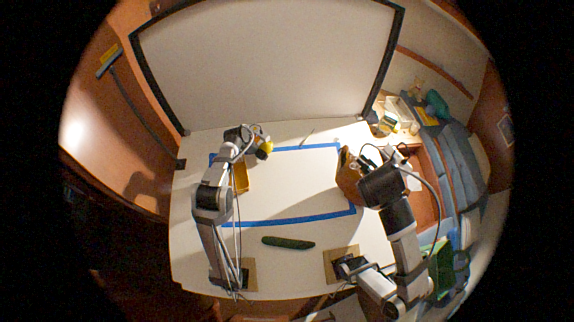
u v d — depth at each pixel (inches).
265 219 25.78
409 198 43.75
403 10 12.30
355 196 23.98
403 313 5.01
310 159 30.84
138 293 26.85
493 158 28.47
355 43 20.54
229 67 22.94
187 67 21.00
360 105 32.83
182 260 21.40
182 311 30.76
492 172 29.06
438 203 7.43
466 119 47.76
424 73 47.84
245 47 20.41
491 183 29.24
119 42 10.23
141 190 21.34
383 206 9.48
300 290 20.05
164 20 12.31
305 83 27.49
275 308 41.49
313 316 38.60
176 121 29.54
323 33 19.33
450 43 29.03
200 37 17.25
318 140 32.81
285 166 30.21
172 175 32.92
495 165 26.83
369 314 28.86
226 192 14.54
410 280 6.21
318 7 15.57
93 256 31.42
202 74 22.93
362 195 10.67
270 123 34.87
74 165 6.54
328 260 21.87
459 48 27.07
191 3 11.23
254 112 32.33
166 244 50.71
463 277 12.78
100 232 42.42
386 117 43.42
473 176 25.59
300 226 25.22
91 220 36.69
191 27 15.32
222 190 14.55
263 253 23.12
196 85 24.48
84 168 8.00
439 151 40.06
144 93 22.13
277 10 15.87
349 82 27.56
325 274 21.08
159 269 44.20
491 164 30.09
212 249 13.90
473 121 42.84
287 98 30.16
